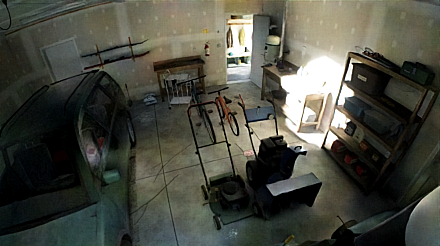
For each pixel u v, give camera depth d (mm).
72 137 1708
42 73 3760
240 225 2607
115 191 1964
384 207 2747
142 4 3728
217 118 4469
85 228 1458
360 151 2900
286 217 2684
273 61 4690
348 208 2760
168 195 2947
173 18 4212
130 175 3237
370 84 2357
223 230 2556
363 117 2831
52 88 2483
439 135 1909
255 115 2838
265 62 4806
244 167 3359
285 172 2795
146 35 4272
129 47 4082
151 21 4081
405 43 1936
